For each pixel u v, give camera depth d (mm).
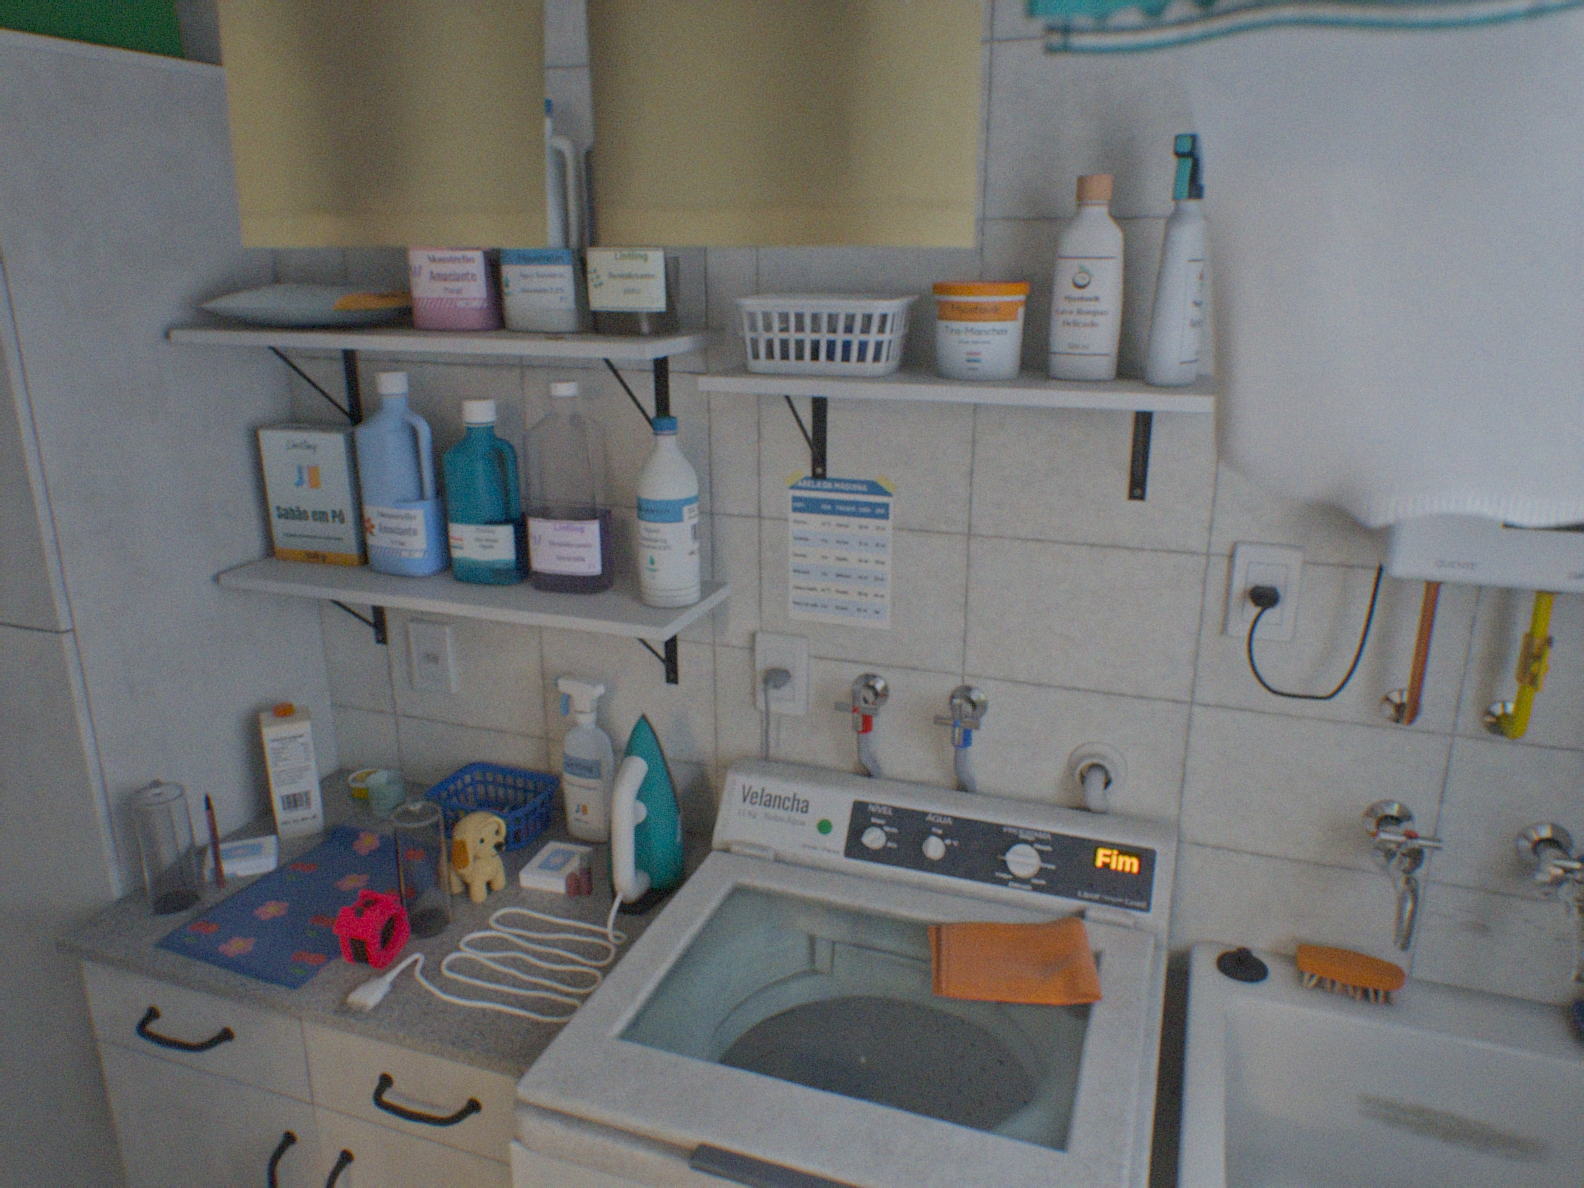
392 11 713
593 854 1757
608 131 681
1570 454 562
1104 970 1328
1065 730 1561
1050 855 1495
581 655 1803
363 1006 1390
